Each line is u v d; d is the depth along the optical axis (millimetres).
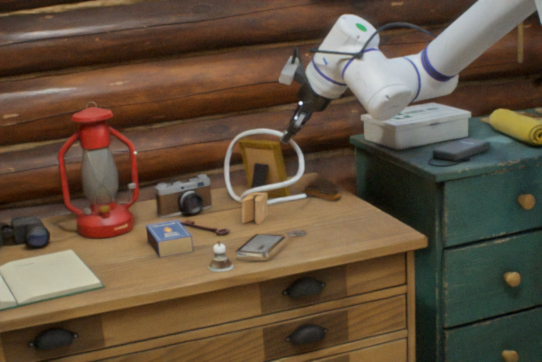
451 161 2140
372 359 1987
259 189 2076
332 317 1923
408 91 1903
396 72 1918
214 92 2319
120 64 2265
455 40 1848
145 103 2266
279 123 2420
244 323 1851
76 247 1995
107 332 1749
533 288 2237
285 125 2423
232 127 2382
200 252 1920
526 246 2196
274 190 2242
